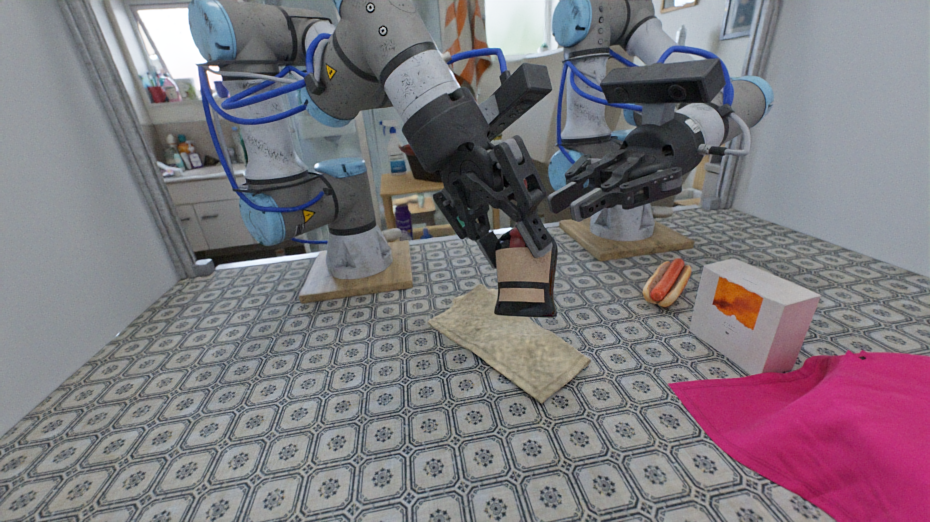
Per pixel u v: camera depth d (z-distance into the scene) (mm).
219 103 2548
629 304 581
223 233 2437
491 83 2805
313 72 369
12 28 505
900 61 586
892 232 624
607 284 641
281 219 547
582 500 319
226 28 446
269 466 370
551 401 419
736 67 1897
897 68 591
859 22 631
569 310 578
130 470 378
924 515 239
